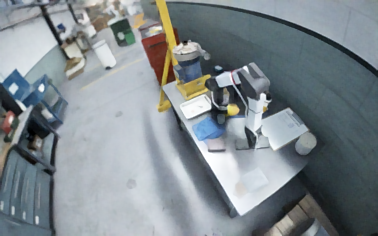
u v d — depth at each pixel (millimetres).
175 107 1115
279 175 650
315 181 899
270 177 657
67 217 1203
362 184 450
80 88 3175
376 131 348
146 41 1661
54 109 2484
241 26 1032
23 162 1110
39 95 1858
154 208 1219
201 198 1214
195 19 1633
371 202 356
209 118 981
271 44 860
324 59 548
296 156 685
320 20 455
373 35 228
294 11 564
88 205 1299
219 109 878
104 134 1958
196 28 1738
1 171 709
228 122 933
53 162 1793
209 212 1119
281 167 673
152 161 1552
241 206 604
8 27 1270
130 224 1138
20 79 1828
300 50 672
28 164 1183
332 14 375
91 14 9467
